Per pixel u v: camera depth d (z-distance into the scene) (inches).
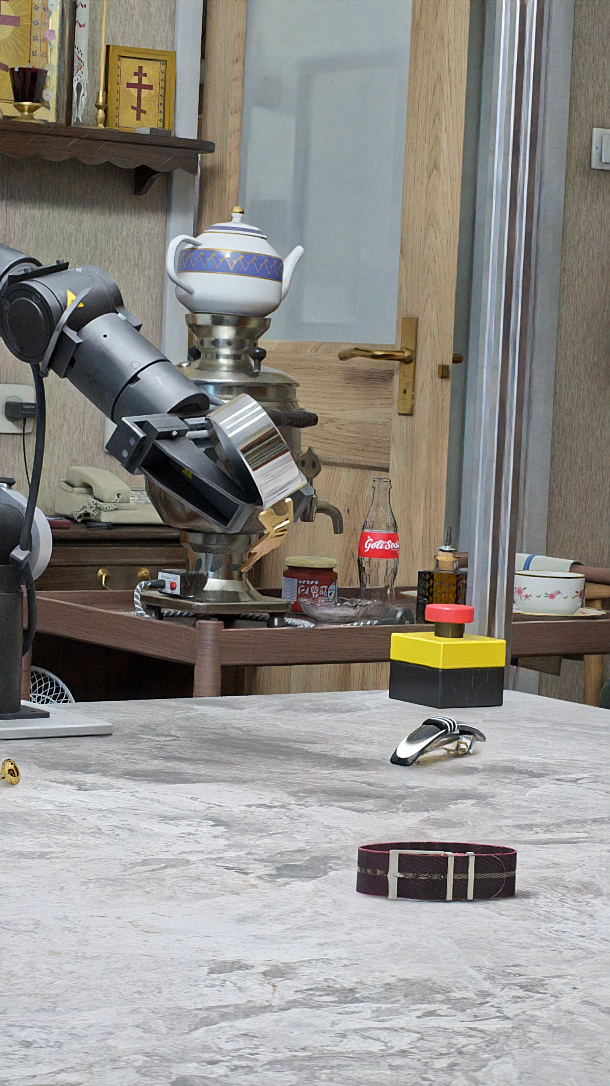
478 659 86.26
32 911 52.05
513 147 89.61
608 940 51.86
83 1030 43.15
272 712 82.84
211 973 47.54
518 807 67.08
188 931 50.91
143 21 186.03
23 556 75.86
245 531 123.37
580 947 51.11
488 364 90.70
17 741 74.29
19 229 181.71
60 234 183.59
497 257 90.53
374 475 169.74
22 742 74.15
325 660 118.72
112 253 186.11
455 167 163.06
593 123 210.59
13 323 74.11
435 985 47.42
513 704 87.59
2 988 45.71
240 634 115.93
